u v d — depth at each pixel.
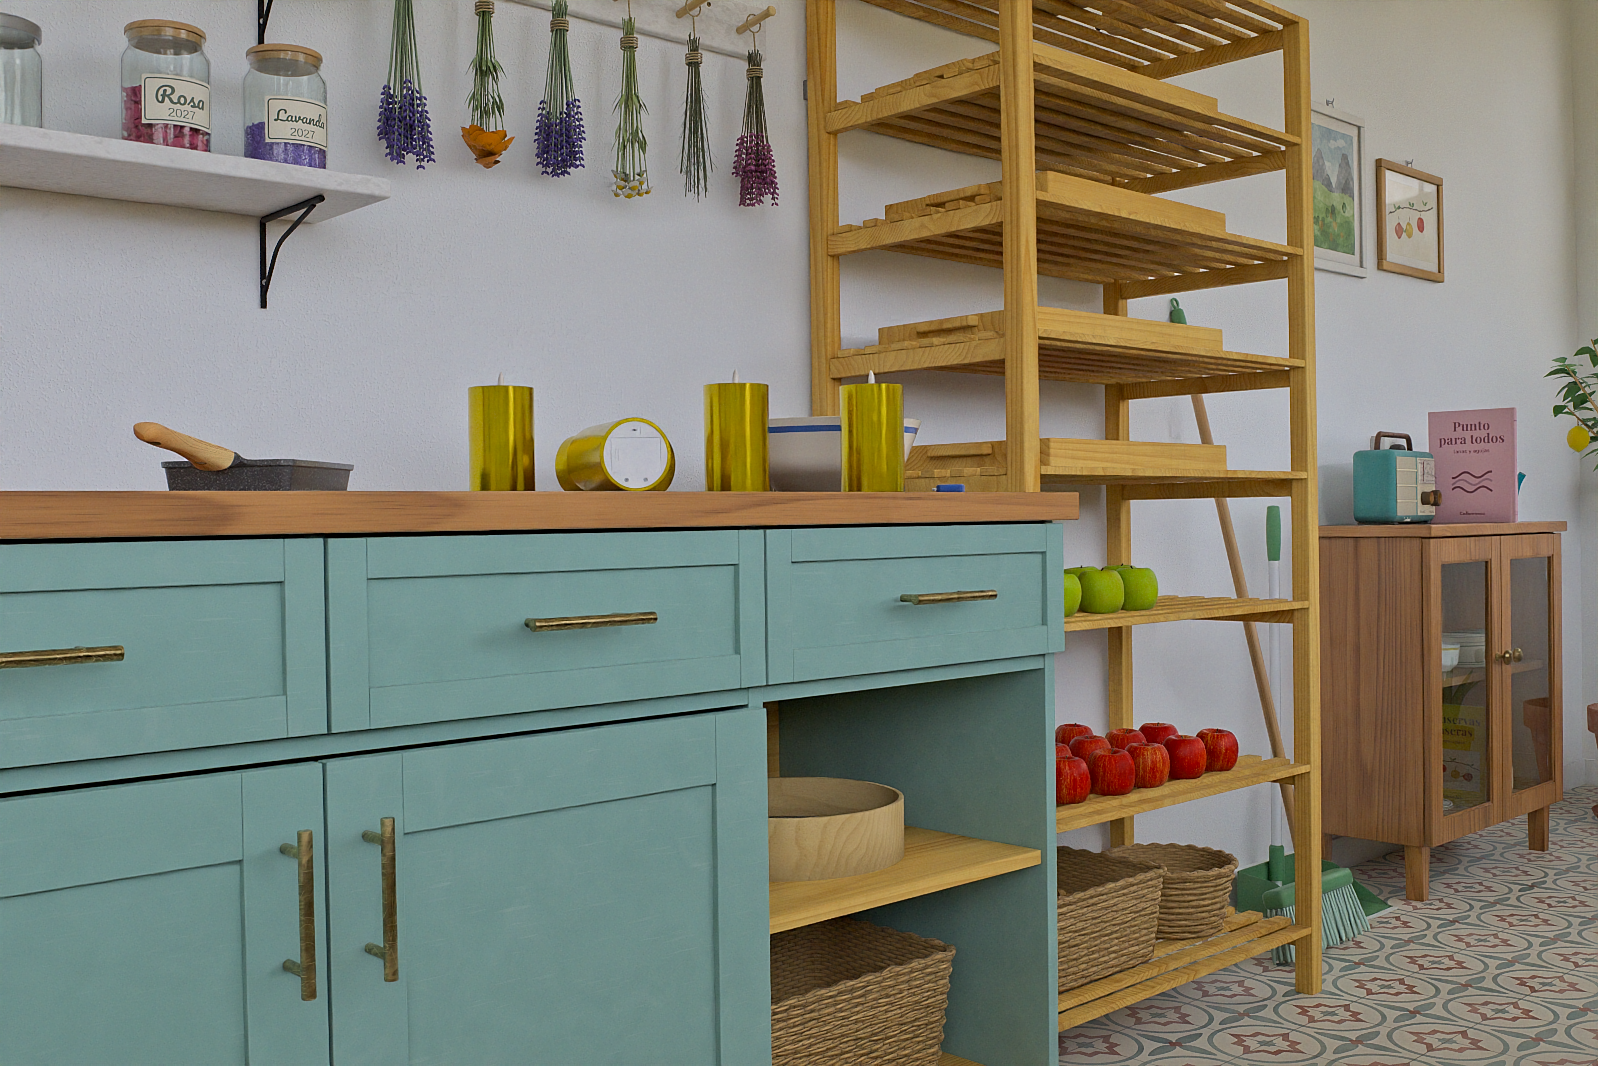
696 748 1.542
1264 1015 2.516
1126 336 2.334
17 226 1.622
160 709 1.180
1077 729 2.643
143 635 1.179
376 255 1.908
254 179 1.609
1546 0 4.439
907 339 2.382
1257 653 2.957
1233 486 2.720
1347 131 3.581
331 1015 1.276
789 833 1.811
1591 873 3.438
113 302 1.691
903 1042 1.935
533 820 1.420
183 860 1.191
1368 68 3.677
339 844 1.280
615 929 1.482
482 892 1.382
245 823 1.225
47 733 1.123
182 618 1.200
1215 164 2.736
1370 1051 2.333
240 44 1.790
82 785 1.640
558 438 2.091
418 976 1.338
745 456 1.724
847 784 2.078
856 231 2.324
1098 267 2.705
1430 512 3.470
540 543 1.418
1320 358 3.504
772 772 2.318
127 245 1.701
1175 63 2.792
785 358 2.376
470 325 1.999
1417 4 3.862
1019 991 1.991
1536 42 4.383
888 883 1.794
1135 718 3.001
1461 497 3.516
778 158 2.369
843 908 1.721
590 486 1.604
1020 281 2.087
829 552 1.669
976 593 1.768
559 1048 1.437
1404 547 3.225
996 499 1.840
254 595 1.240
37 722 1.118
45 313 1.641
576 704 1.444
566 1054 1.442
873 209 2.510
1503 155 4.212
